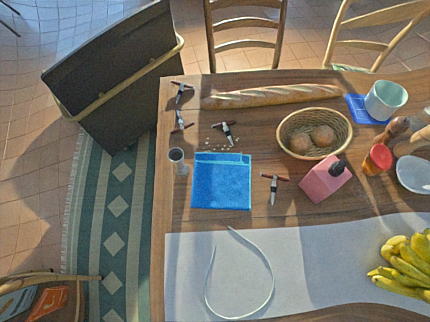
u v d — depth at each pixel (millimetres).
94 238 1407
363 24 1033
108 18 2305
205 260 630
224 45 1123
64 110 1047
